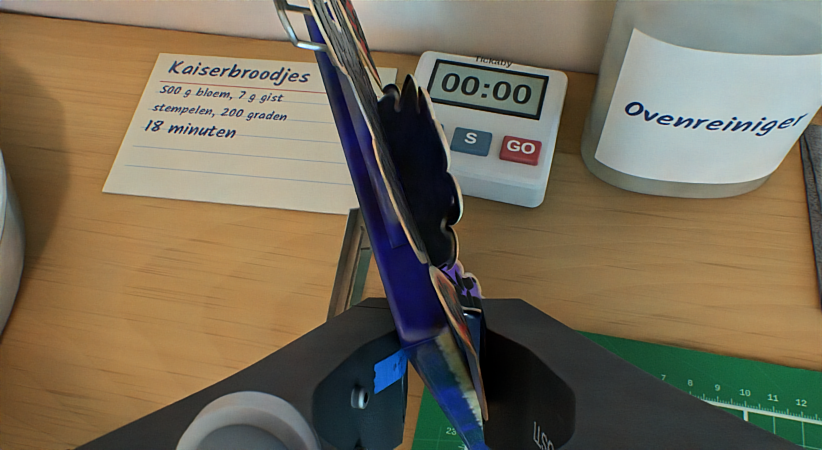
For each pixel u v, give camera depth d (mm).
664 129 271
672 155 283
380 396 135
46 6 397
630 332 282
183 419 99
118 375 286
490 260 301
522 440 131
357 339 131
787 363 272
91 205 328
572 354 122
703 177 293
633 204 311
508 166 301
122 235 319
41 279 310
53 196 332
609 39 264
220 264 308
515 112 313
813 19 306
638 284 292
